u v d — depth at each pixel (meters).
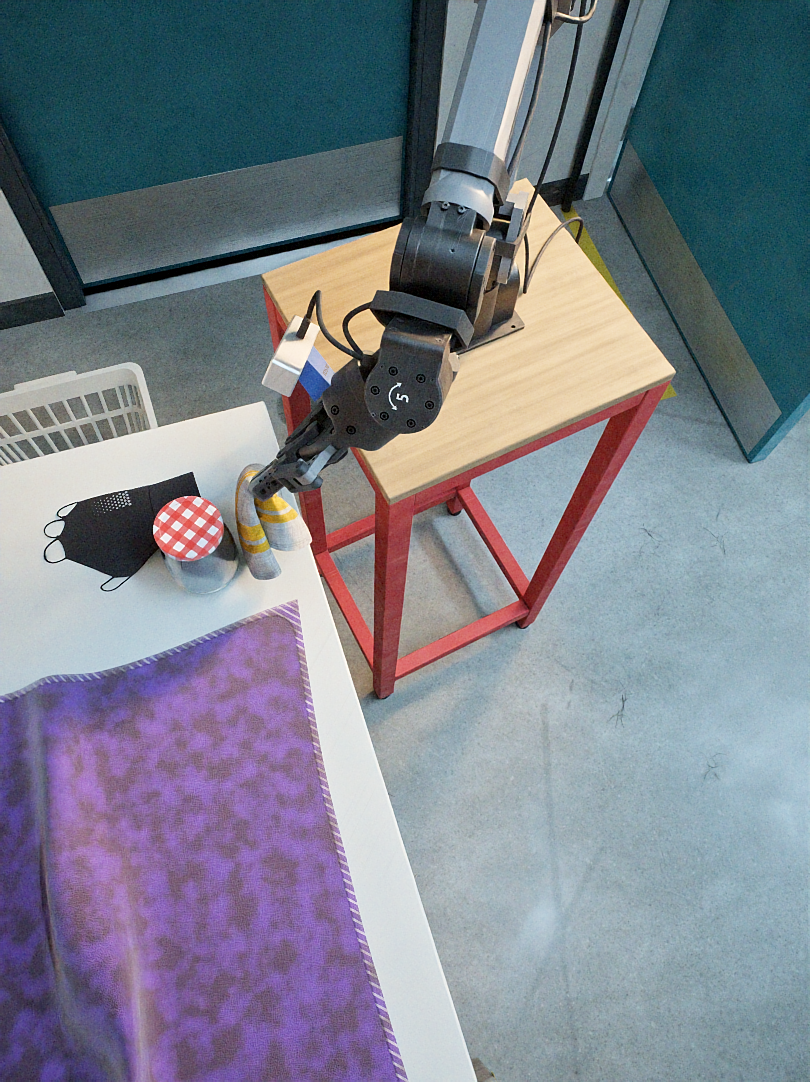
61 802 0.748
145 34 1.633
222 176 1.975
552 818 1.654
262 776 0.793
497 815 1.653
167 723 0.810
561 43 1.888
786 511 1.963
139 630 0.851
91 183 1.882
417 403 0.601
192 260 2.176
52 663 0.834
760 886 1.617
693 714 1.752
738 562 1.903
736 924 1.587
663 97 1.983
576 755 1.707
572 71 0.755
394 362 0.588
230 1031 0.705
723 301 1.946
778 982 1.550
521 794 1.671
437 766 1.688
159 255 2.124
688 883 1.614
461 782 1.676
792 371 1.770
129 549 0.879
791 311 1.727
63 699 0.794
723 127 1.797
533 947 1.557
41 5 1.530
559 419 0.934
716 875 1.622
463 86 0.611
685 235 2.032
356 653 1.780
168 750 0.799
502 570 1.750
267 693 0.826
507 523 1.923
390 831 0.779
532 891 1.597
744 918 1.592
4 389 2.023
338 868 0.761
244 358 2.088
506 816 1.652
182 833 0.768
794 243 1.670
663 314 2.196
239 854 0.763
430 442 0.916
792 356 1.758
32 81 1.644
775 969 1.559
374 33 1.783
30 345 2.079
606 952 1.559
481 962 1.544
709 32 1.768
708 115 1.836
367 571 1.860
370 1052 0.703
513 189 1.079
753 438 1.962
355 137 2.000
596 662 1.792
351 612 1.674
